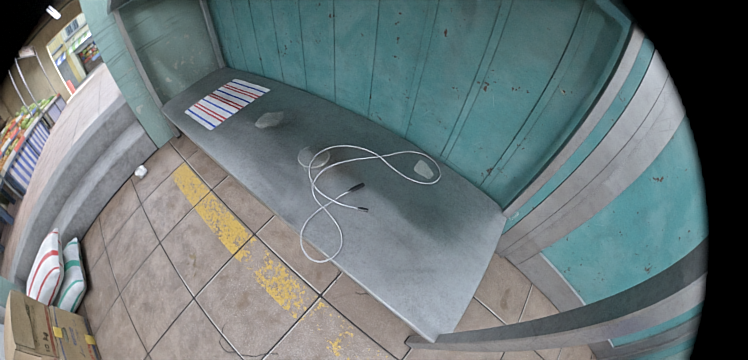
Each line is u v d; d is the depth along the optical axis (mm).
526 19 168
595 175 260
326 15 438
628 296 57
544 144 337
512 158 432
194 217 759
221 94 744
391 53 445
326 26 473
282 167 560
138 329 579
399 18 347
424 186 536
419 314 415
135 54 461
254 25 595
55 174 582
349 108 706
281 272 676
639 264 214
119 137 826
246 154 585
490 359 553
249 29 626
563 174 338
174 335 584
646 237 174
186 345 575
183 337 584
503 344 198
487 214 506
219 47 816
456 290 431
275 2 460
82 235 720
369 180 541
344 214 503
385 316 624
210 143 614
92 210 733
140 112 717
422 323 407
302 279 671
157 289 644
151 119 797
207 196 795
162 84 721
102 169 725
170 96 805
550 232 468
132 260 686
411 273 448
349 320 623
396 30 380
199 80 842
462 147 526
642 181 146
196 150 911
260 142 603
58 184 573
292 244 713
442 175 552
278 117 650
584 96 185
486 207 514
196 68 811
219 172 844
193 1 493
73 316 472
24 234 417
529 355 541
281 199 520
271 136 612
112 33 304
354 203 514
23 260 390
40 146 947
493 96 359
